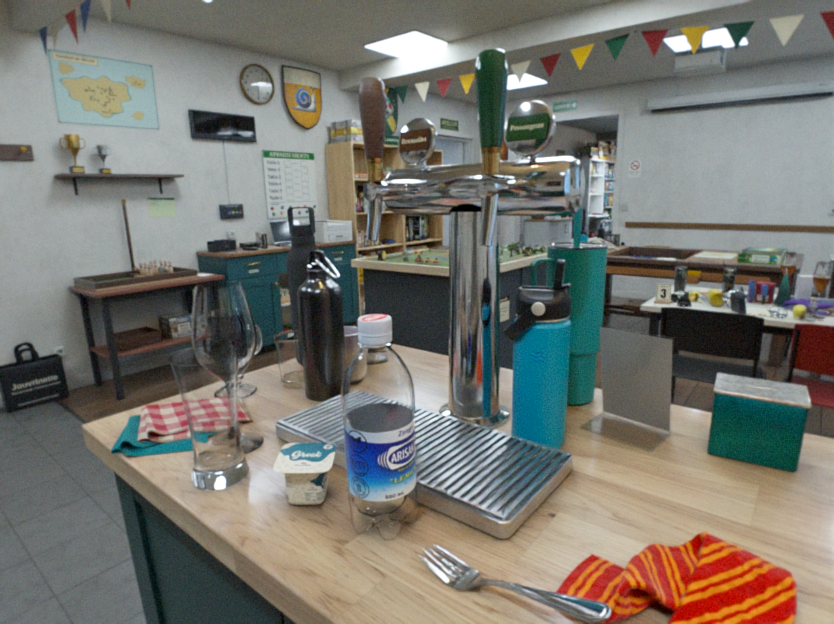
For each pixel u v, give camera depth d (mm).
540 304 601
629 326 4937
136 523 776
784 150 4993
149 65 3656
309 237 959
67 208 3377
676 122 5571
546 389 630
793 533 476
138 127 3660
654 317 2484
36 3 2634
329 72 4967
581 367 775
